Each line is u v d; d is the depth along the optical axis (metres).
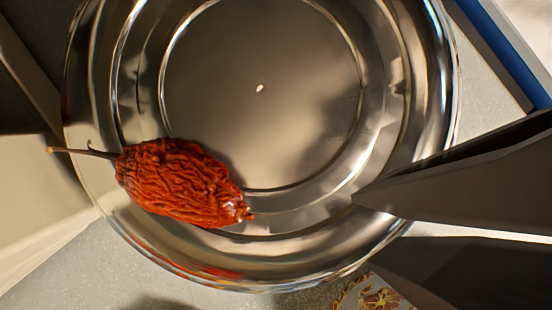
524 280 0.083
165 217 0.187
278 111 0.186
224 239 0.188
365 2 0.185
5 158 0.186
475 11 0.311
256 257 0.188
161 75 0.184
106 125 0.184
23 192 0.182
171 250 0.189
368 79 0.186
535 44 0.284
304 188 0.188
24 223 0.169
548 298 0.078
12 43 0.274
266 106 0.186
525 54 0.291
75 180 0.232
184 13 0.183
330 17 0.185
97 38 0.182
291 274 0.191
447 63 0.189
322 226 0.189
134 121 0.186
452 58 0.191
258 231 0.189
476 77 0.316
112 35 0.183
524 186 0.060
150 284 0.318
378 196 0.089
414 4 0.185
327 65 0.186
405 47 0.186
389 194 0.086
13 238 0.157
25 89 0.250
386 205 0.088
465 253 0.093
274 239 0.189
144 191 0.165
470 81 0.316
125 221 0.189
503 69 0.911
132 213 0.187
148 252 0.194
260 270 0.189
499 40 0.311
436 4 0.191
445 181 0.073
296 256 0.189
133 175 0.164
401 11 0.185
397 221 0.192
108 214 0.193
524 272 0.085
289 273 0.191
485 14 0.303
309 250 0.189
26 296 0.317
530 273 0.084
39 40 0.308
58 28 0.308
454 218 0.074
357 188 0.189
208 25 0.184
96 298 0.318
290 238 0.189
